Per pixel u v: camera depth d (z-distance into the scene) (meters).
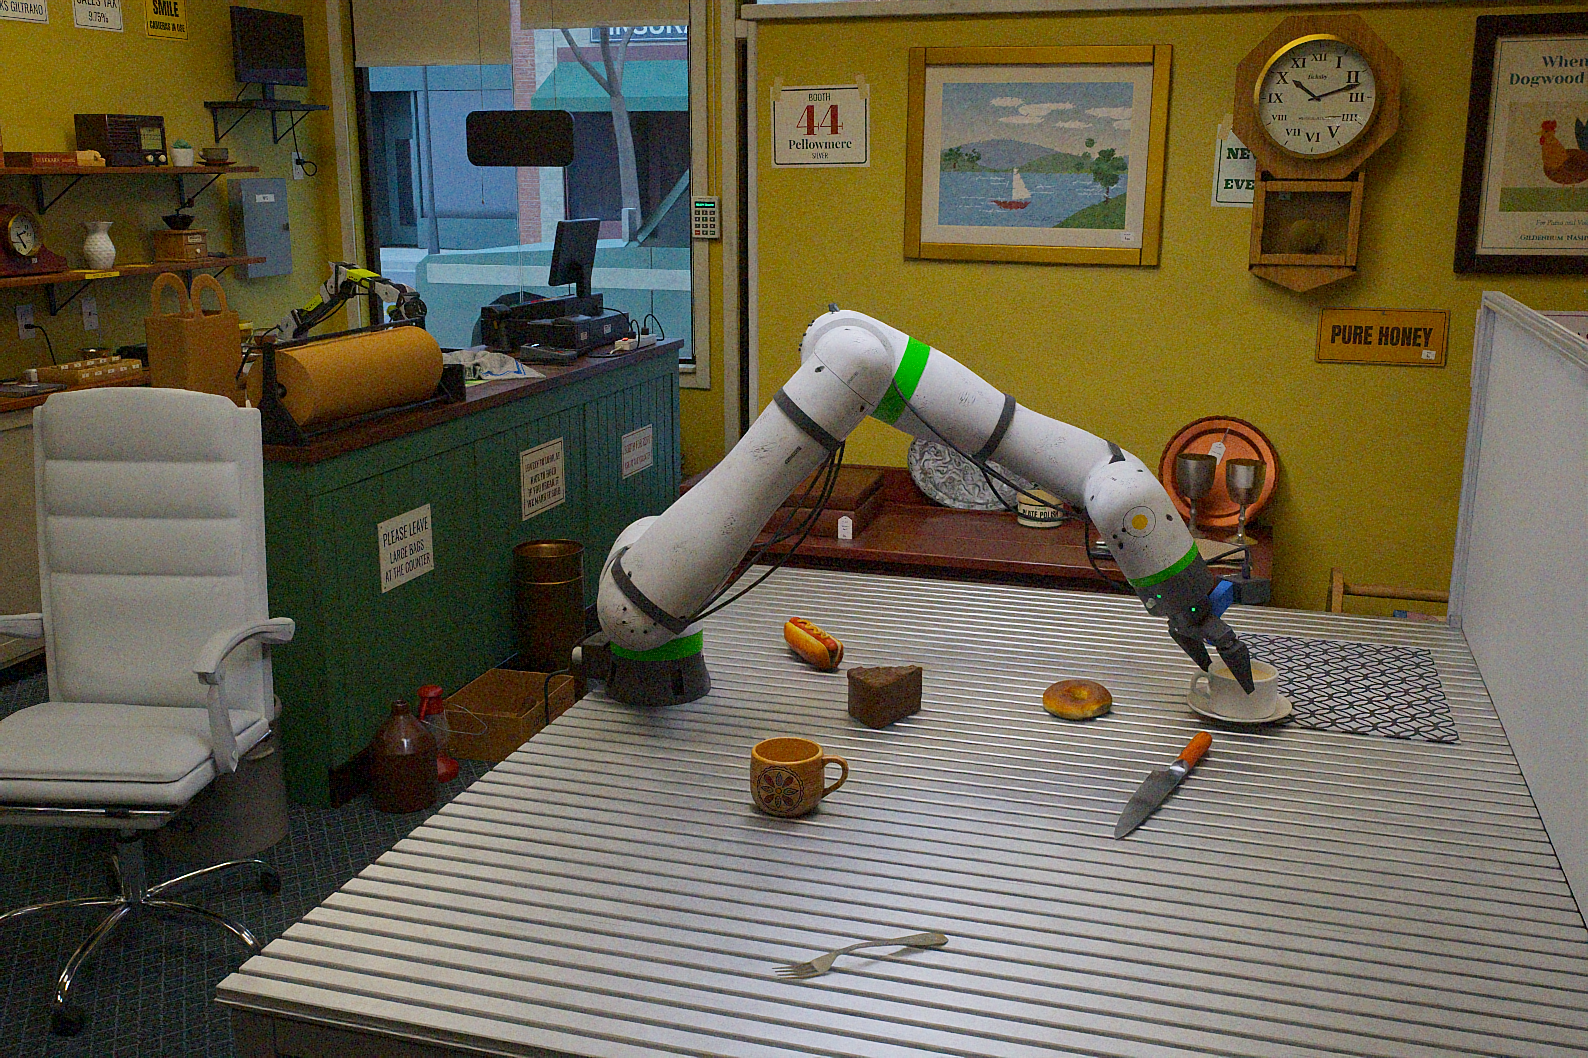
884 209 3.208
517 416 4.651
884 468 3.302
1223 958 1.477
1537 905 1.578
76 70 5.331
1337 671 2.286
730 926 1.527
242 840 3.596
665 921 1.537
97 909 3.138
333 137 6.688
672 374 5.841
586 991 1.417
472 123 6.356
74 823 2.855
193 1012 2.953
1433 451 2.987
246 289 6.301
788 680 2.248
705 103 6.126
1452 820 1.785
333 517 3.776
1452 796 1.846
